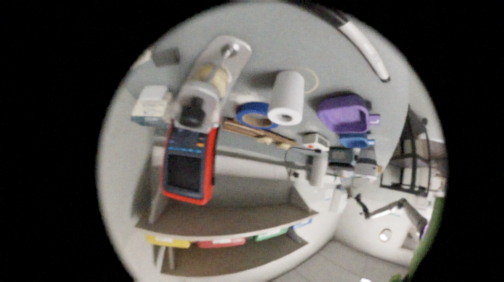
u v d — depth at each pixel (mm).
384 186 844
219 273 266
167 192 187
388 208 403
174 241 184
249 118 266
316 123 244
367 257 918
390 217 876
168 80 72
